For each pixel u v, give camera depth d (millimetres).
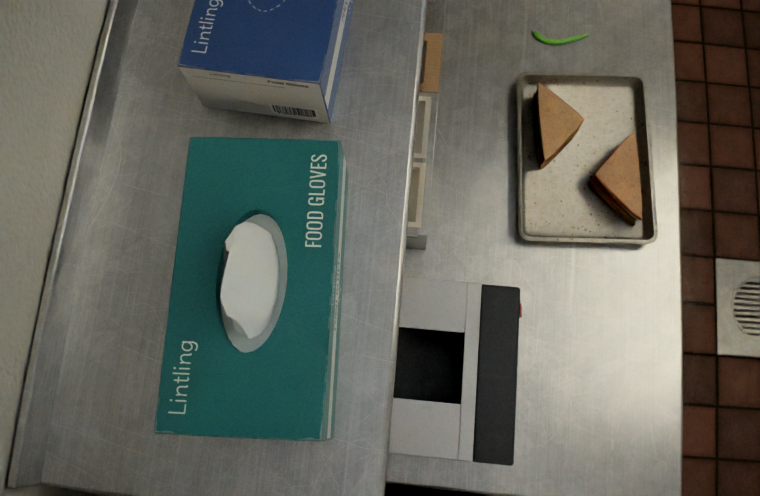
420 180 1100
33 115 515
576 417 1086
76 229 576
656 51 1246
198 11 562
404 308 1018
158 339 568
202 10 562
